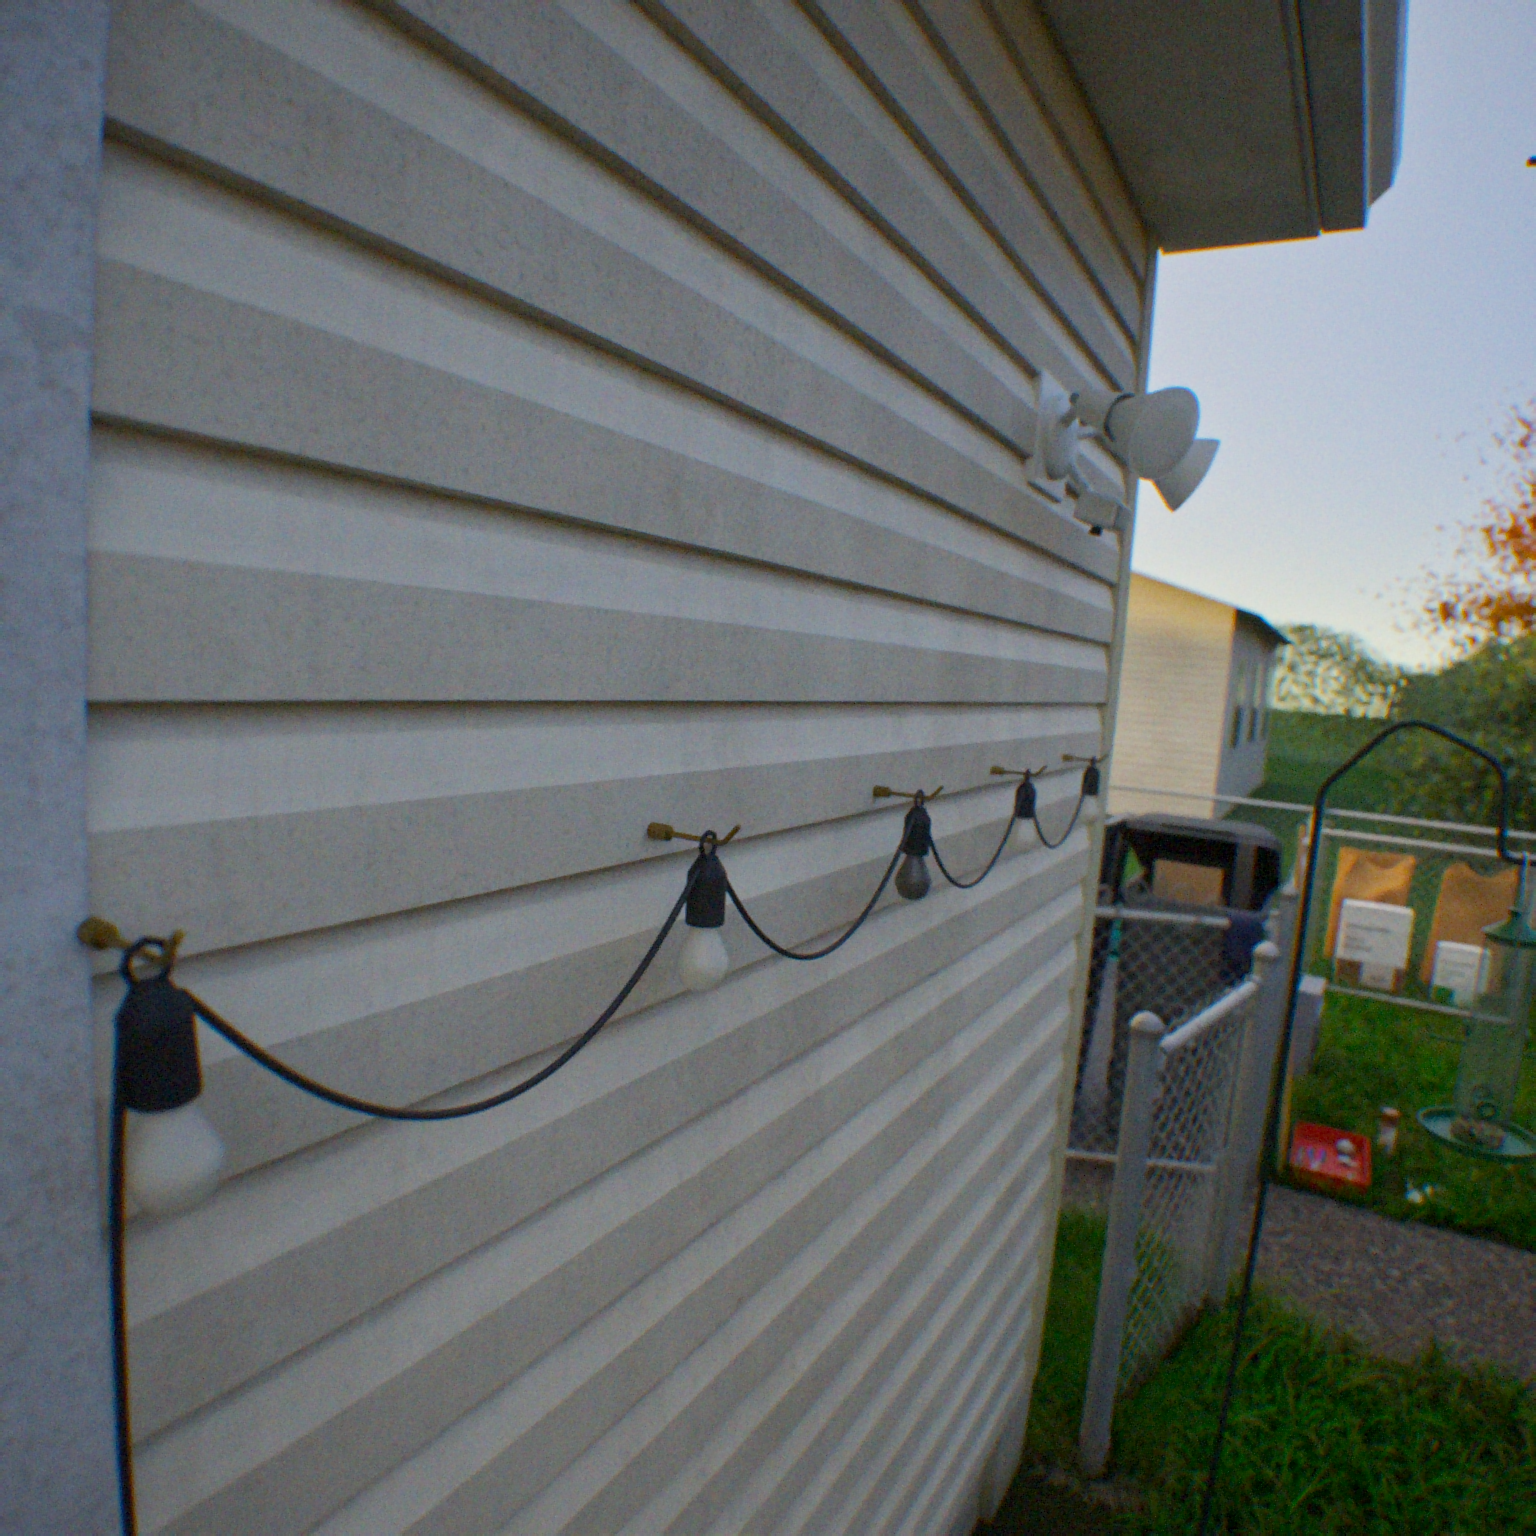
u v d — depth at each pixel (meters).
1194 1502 2.065
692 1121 0.832
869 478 0.974
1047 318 1.385
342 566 0.480
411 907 0.539
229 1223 0.471
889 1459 1.367
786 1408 1.040
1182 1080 3.757
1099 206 1.546
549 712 0.631
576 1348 0.724
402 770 0.530
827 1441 1.153
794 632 0.861
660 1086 0.766
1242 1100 2.625
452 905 0.580
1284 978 3.436
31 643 0.362
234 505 0.436
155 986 0.368
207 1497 0.464
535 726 0.620
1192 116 1.446
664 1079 0.769
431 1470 0.605
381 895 0.521
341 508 0.485
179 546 0.411
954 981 1.351
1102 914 3.449
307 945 0.499
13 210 0.337
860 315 0.896
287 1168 0.501
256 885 0.459
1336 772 1.438
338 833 0.494
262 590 0.444
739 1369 0.936
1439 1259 3.050
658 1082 0.763
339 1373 0.536
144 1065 0.364
